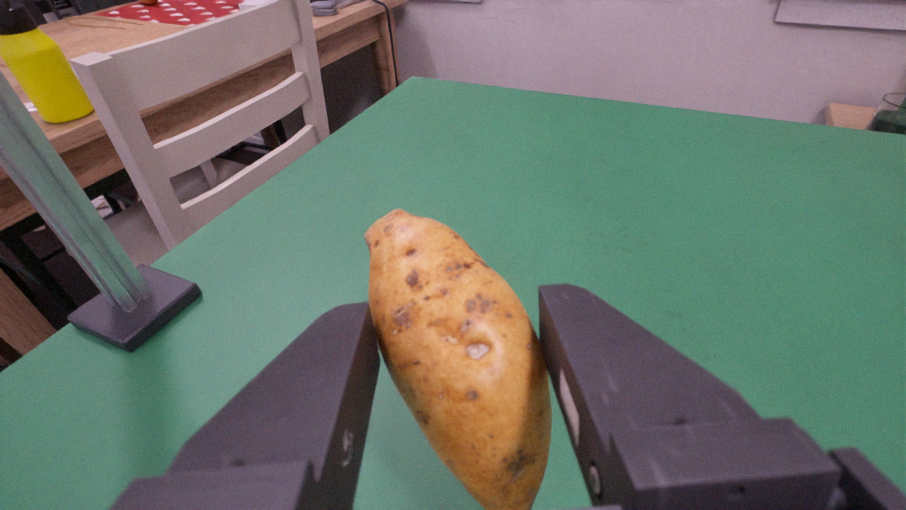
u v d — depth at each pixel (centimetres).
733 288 32.1
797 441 8.1
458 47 146.4
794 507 7.9
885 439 23.6
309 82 89.5
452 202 41.7
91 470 24.3
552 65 136.5
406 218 16.4
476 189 43.1
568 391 12.0
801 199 39.6
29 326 76.9
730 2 108.7
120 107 59.3
